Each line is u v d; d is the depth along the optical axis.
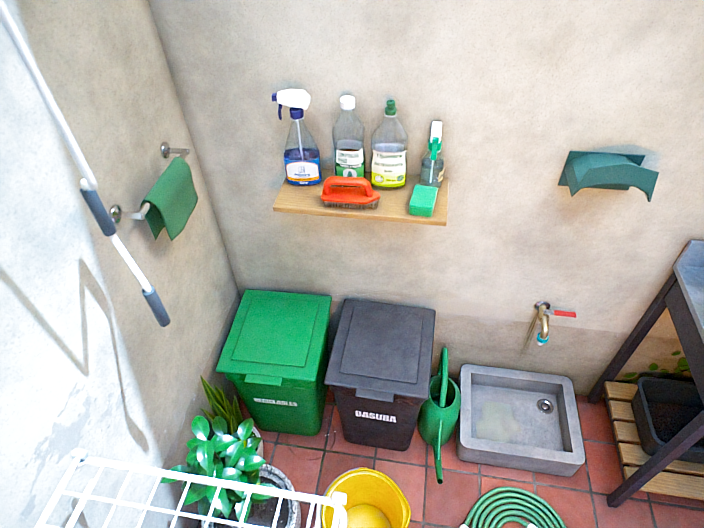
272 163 1.390
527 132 1.187
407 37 1.070
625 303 1.564
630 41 1.001
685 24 0.961
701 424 1.217
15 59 0.775
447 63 1.097
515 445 1.728
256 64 1.177
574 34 1.009
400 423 1.650
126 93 1.065
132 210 1.131
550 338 1.761
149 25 1.124
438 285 1.653
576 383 1.944
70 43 0.888
